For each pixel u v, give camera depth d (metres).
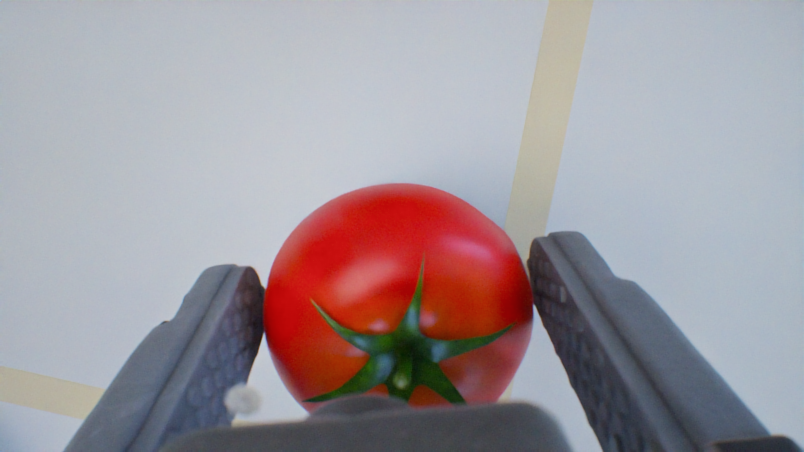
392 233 0.087
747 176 0.208
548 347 0.222
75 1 0.214
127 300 0.230
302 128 0.216
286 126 0.216
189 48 0.214
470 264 0.089
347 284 0.085
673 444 0.054
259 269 0.225
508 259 0.094
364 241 0.086
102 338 0.233
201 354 0.077
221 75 0.215
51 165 0.224
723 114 0.206
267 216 0.221
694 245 0.213
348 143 0.216
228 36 0.213
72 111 0.220
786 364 0.217
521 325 0.095
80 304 0.231
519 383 0.225
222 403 0.083
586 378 0.077
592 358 0.074
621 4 0.203
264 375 0.231
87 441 0.062
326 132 0.216
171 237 0.225
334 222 0.091
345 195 0.100
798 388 0.218
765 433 0.054
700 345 0.218
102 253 0.228
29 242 0.229
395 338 0.092
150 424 0.065
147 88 0.217
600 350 0.070
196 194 0.222
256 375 0.231
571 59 0.206
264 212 0.221
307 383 0.093
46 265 0.230
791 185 0.208
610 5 0.203
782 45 0.201
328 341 0.089
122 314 0.231
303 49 0.212
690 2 0.201
